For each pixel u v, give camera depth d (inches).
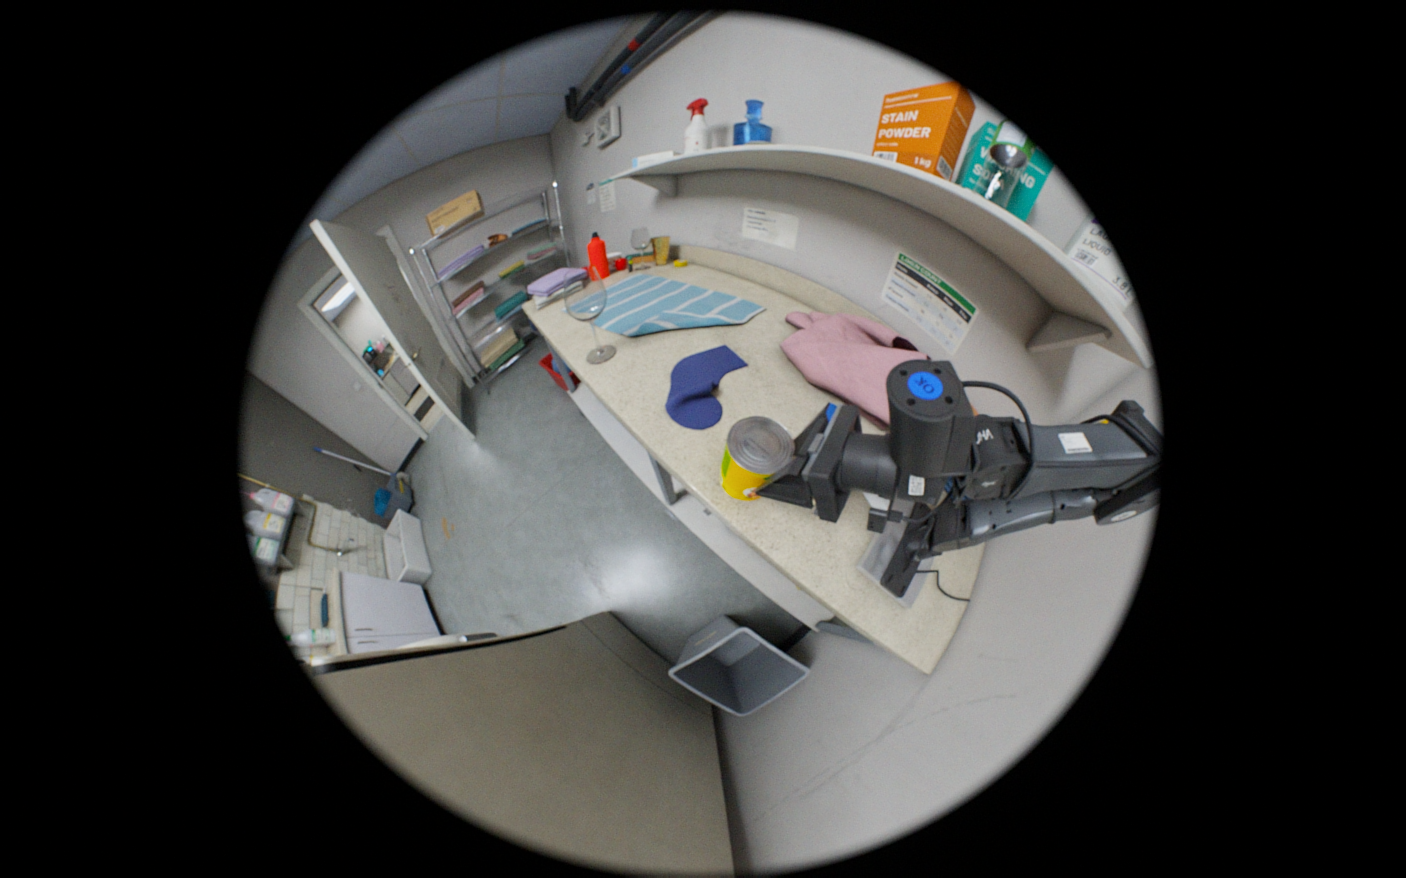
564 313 24.98
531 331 73.87
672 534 46.14
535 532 44.11
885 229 9.88
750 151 5.99
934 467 4.04
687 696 20.14
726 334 21.26
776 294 27.19
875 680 8.66
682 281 28.44
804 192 11.98
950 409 3.00
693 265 32.94
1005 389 1.98
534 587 37.27
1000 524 3.51
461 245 22.07
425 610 17.70
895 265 12.76
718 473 14.48
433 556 32.91
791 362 19.59
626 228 35.01
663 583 41.02
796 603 31.44
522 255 46.72
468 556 37.12
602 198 28.37
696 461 14.85
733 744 8.40
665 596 39.64
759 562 35.56
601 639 23.93
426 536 35.54
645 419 16.29
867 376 14.43
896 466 5.80
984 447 3.26
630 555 43.60
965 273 6.02
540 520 45.69
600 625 28.11
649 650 31.44
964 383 3.53
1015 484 2.22
